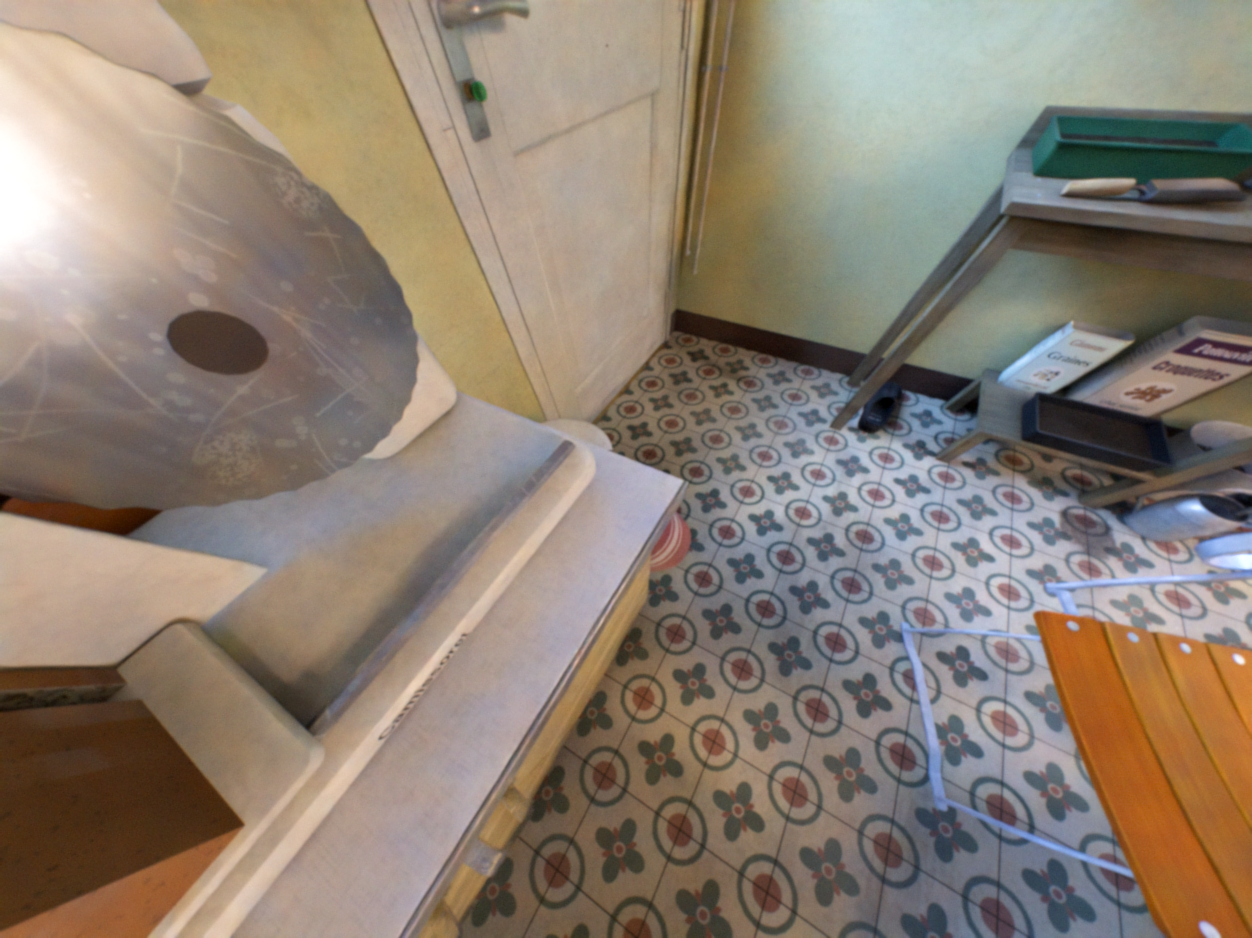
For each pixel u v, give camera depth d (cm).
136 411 12.4
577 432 85.0
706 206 120.3
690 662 91.3
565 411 117.2
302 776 12.7
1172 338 87.2
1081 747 44.7
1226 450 82.9
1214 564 41.3
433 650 16.8
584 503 24.2
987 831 71.5
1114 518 107.1
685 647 93.3
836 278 119.8
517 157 62.8
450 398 24.5
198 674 14.7
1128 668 48.5
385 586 18.6
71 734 11.7
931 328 89.1
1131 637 50.3
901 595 97.8
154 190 10.7
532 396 97.3
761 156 102.7
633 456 130.0
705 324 160.4
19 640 12.6
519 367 87.0
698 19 84.1
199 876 11.3
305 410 16.9
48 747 10.9
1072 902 65.8
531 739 17.4
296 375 15.9
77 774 10.7
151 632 15.8
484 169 57.3
